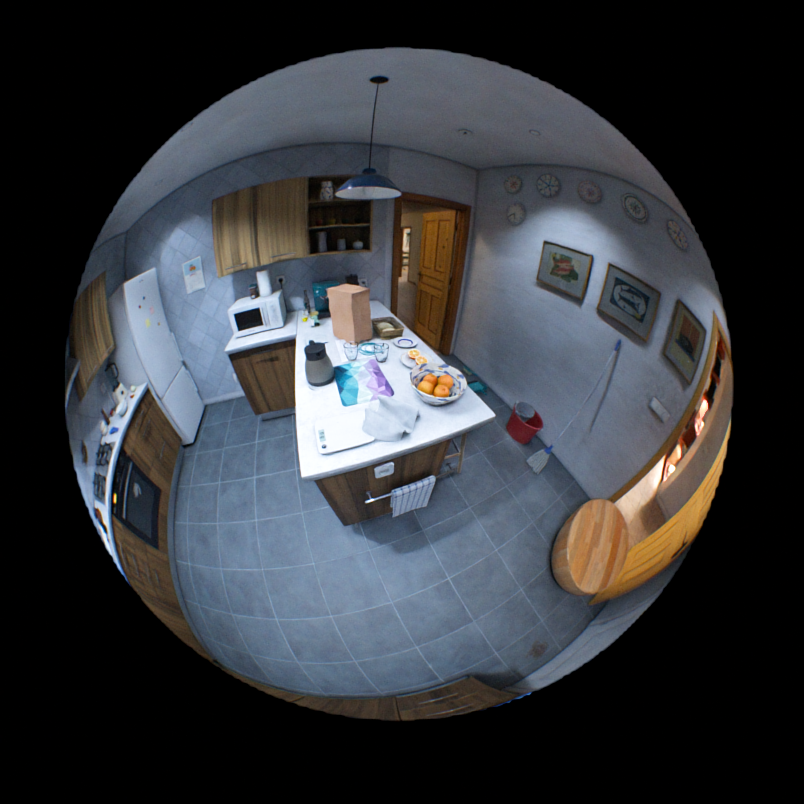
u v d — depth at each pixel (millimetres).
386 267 2047
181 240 912
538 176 992
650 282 557
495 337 2289
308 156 1020
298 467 1591
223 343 1757
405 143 1113
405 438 809
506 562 1016
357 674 318
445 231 2262
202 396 1927
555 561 808
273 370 1635
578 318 1287
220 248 1034
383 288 2175
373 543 1174
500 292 2034
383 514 1214
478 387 2552
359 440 768
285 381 1745
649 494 1001
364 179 571
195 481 1242
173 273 1049
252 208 971
